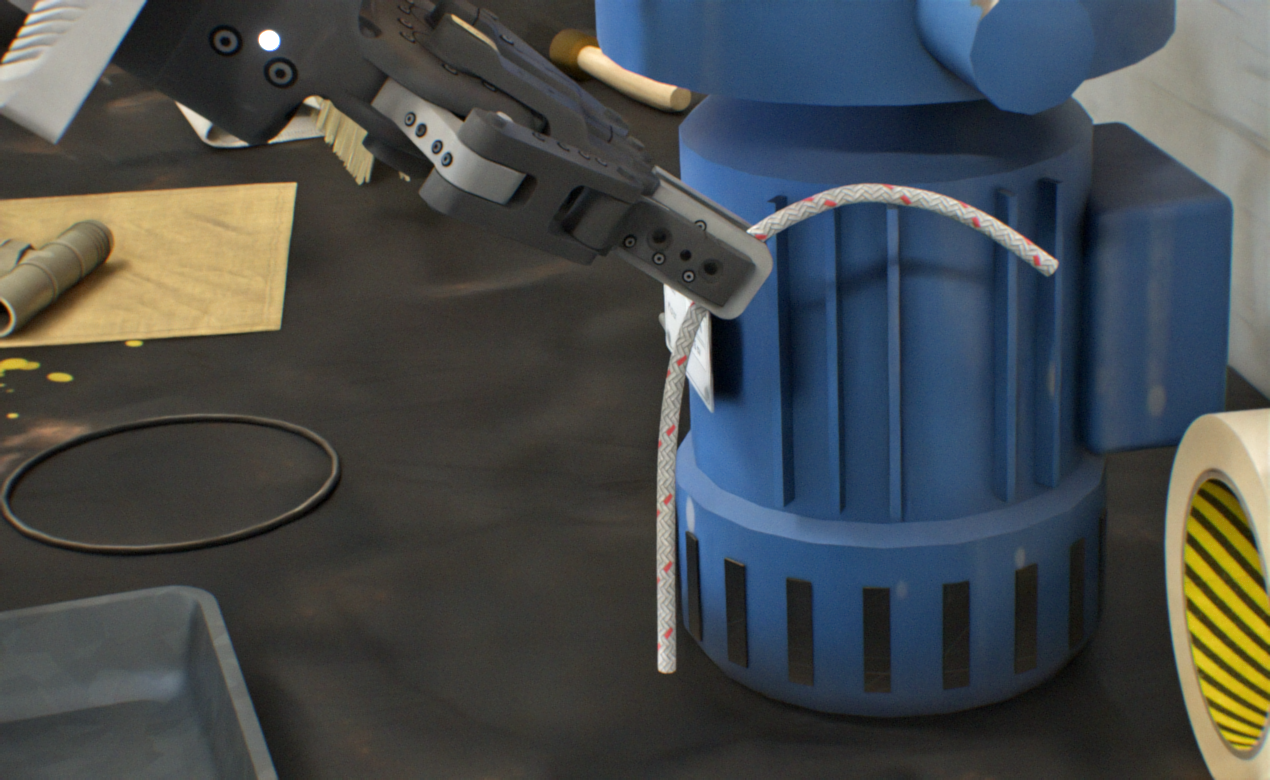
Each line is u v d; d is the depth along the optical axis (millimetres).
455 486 1010
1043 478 818
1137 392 827
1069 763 803
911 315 785
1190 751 806
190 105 680
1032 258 728
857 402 797
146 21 656
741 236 710
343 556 958
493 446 1044
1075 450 836
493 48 682
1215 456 762
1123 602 898
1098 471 848
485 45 679
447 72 668
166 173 1396
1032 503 820
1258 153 1050
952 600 812
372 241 1280
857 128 780
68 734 844
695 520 847
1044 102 694
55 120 624
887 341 788
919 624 815
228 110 673
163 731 843
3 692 858
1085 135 805
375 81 662
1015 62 688
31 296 1179
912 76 734
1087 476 840
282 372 1127
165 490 1019
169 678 867
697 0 748
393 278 1230
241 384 1116
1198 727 801
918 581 810
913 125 779
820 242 781
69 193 1371
